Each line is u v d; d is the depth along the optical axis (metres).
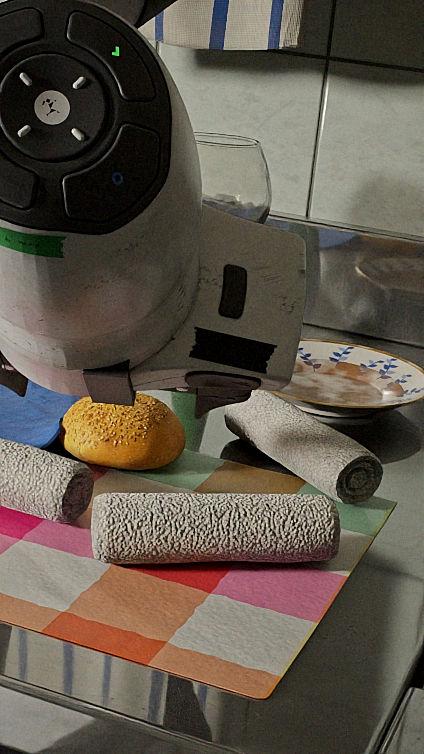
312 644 0.595
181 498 0.647
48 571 0.635
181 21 0.934
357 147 1.058
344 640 0.602
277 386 0.511
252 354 0.499
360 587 0.653
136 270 0.390
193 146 0.387
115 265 0.380
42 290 0.387
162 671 0.561
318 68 1.052
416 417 0.901
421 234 1.058
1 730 0.551
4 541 0.661
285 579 0.651
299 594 0.638
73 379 0.489
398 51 1.024
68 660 0.562
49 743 0.543
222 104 1.091
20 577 0.627
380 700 0.557
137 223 0.370
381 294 1.060
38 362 0.474
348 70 1.043
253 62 1.071
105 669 0.559
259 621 0.609
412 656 0.594
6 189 0.355
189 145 0.381
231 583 0.642
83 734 0.535
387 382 0.935
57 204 0.357
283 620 0.612
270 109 1.077
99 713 0.530
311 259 1.074
